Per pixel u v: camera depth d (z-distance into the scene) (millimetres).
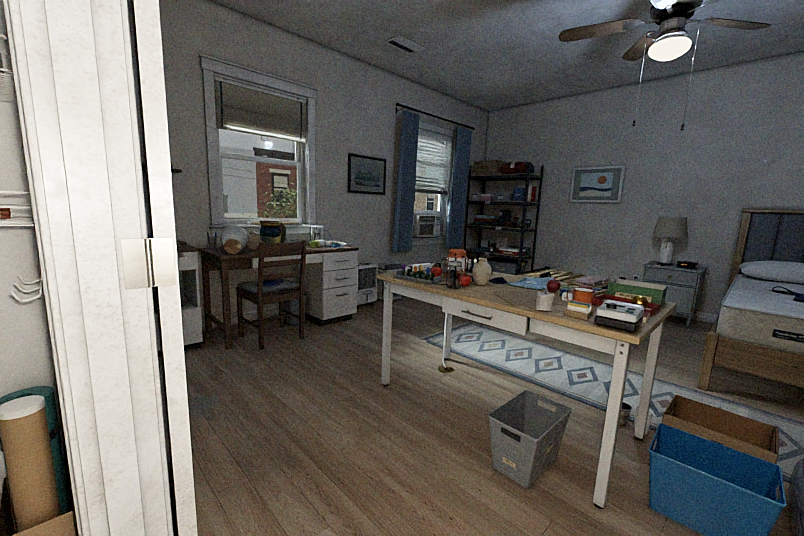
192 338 2714
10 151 925
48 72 520
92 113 551
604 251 4692
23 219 855
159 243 646
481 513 1365
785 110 3439
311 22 3130
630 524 1341
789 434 1940
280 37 3275
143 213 628
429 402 2135
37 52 509
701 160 3914
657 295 1638
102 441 623
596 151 4648
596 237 4745
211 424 1847
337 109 3800
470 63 3876
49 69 520
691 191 3999
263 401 2079
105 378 612
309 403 2076
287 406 2040
